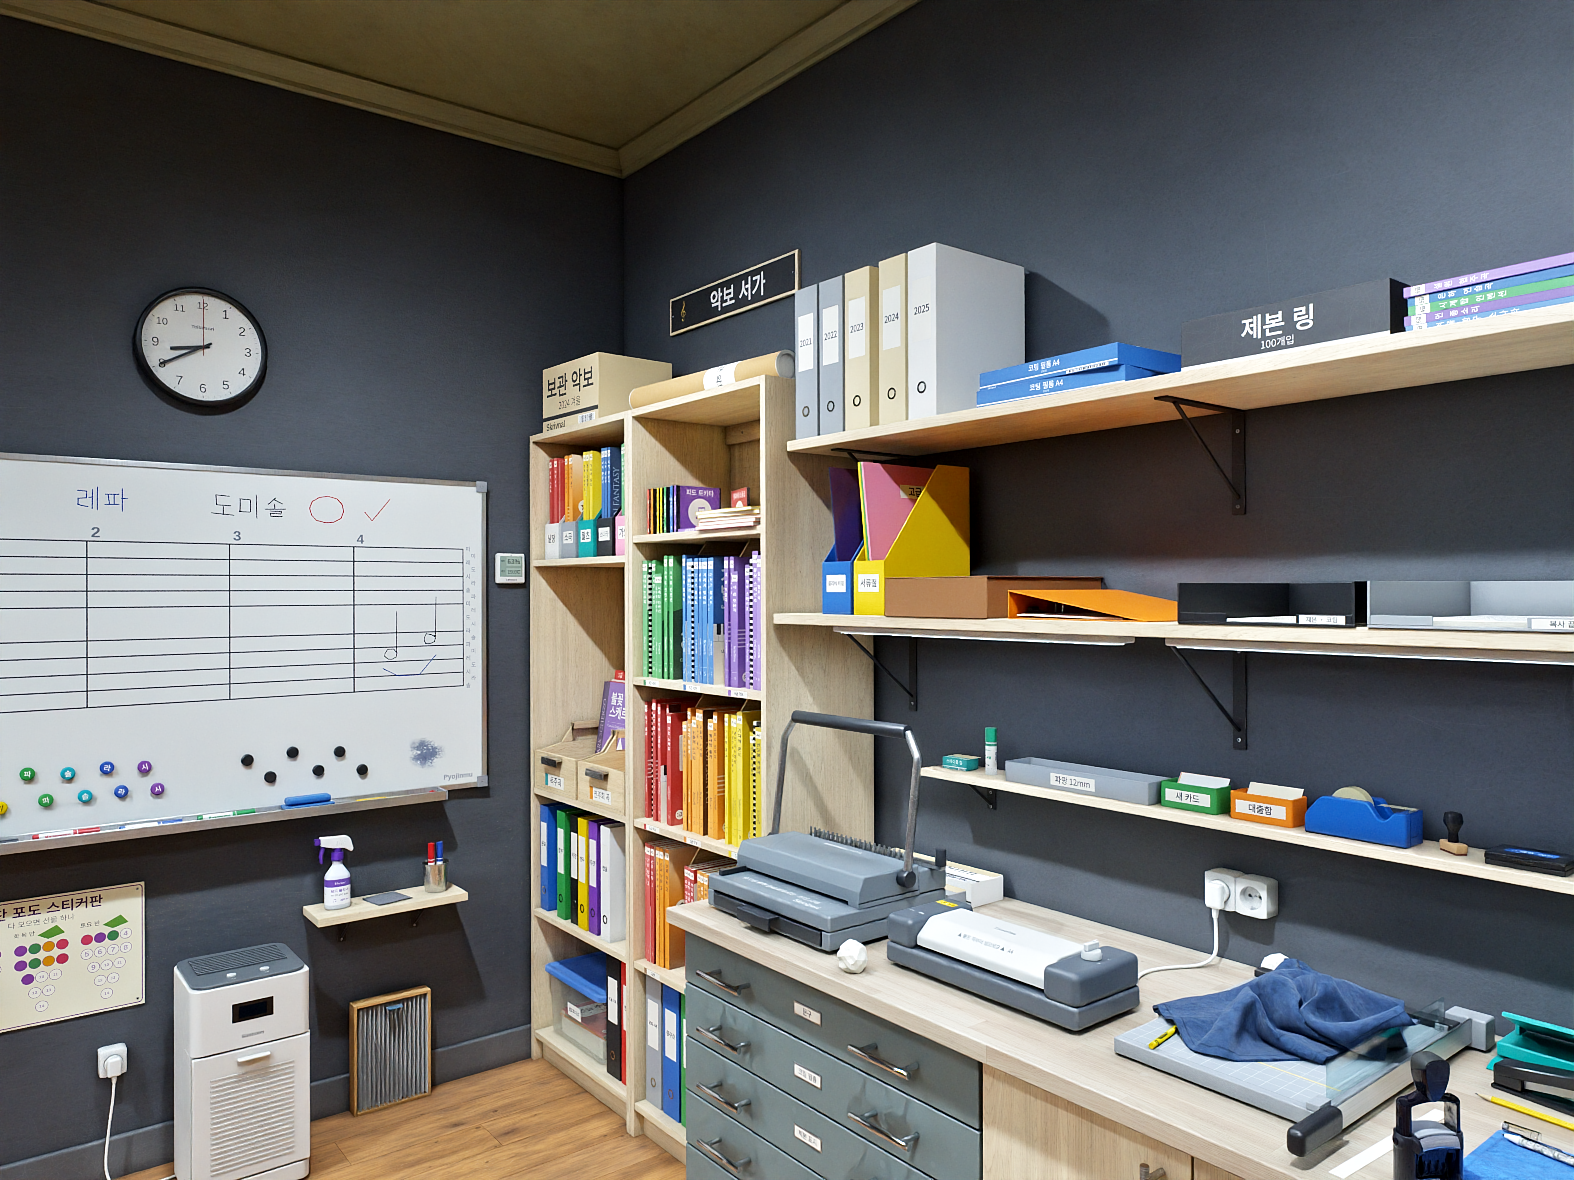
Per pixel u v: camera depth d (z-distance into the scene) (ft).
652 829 9.051
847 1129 6.027
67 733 8.464
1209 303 6.299
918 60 8.150
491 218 10.697
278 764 9.412
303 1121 8.613
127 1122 8.756
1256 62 6.074
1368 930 5.607
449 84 9.930
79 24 8.543
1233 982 5.839
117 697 8.673
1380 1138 4.177
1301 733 5.880
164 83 8.946
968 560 7.548
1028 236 7.336
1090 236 6.944
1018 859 7.411
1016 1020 5.334
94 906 8.607
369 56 9.406
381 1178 8.653
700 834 8.671
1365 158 5.614
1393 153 5.506
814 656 8.096
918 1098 5.584
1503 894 5.125
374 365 9.990
